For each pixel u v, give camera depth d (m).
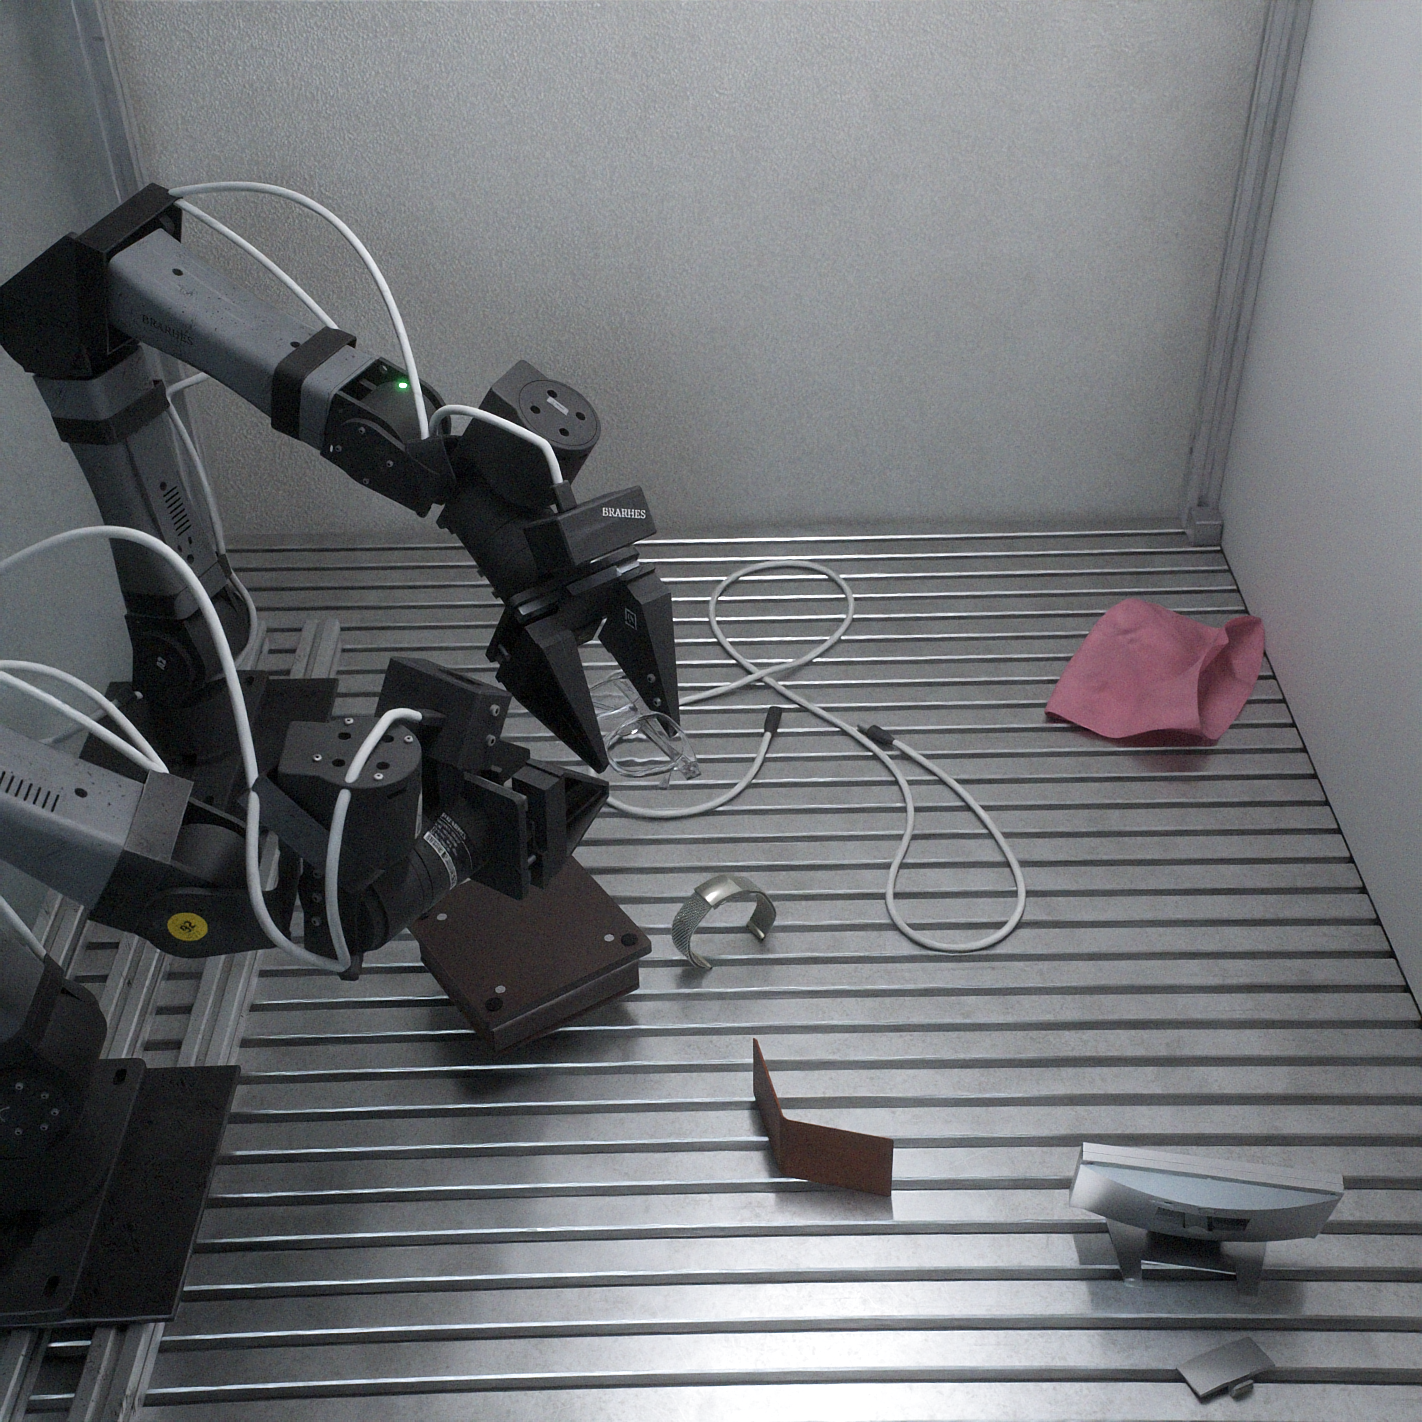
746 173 1.702
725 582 1.783
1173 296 1.781
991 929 1.429
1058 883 1.455
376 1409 1.115
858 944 1.405
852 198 1.718
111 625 1.985
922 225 1.734
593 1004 1.327
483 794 1.086
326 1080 1.322
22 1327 1.127
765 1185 1.239
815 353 1.809
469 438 1.212
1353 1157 1.248
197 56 1.638
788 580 1.801
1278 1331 1.148
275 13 1.617
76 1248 1.152
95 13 1.553
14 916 1.114
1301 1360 1.133
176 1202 1.189
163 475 1.384
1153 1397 1.114
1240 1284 1.170
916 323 1.792
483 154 1.689
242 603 1.482
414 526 1.917
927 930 1.416
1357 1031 1.334
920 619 1.749
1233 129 1.689
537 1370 1.132
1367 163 1.430
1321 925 1.429
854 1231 1.214
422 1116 1.296
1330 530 1.513
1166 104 1.674
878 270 1.759
